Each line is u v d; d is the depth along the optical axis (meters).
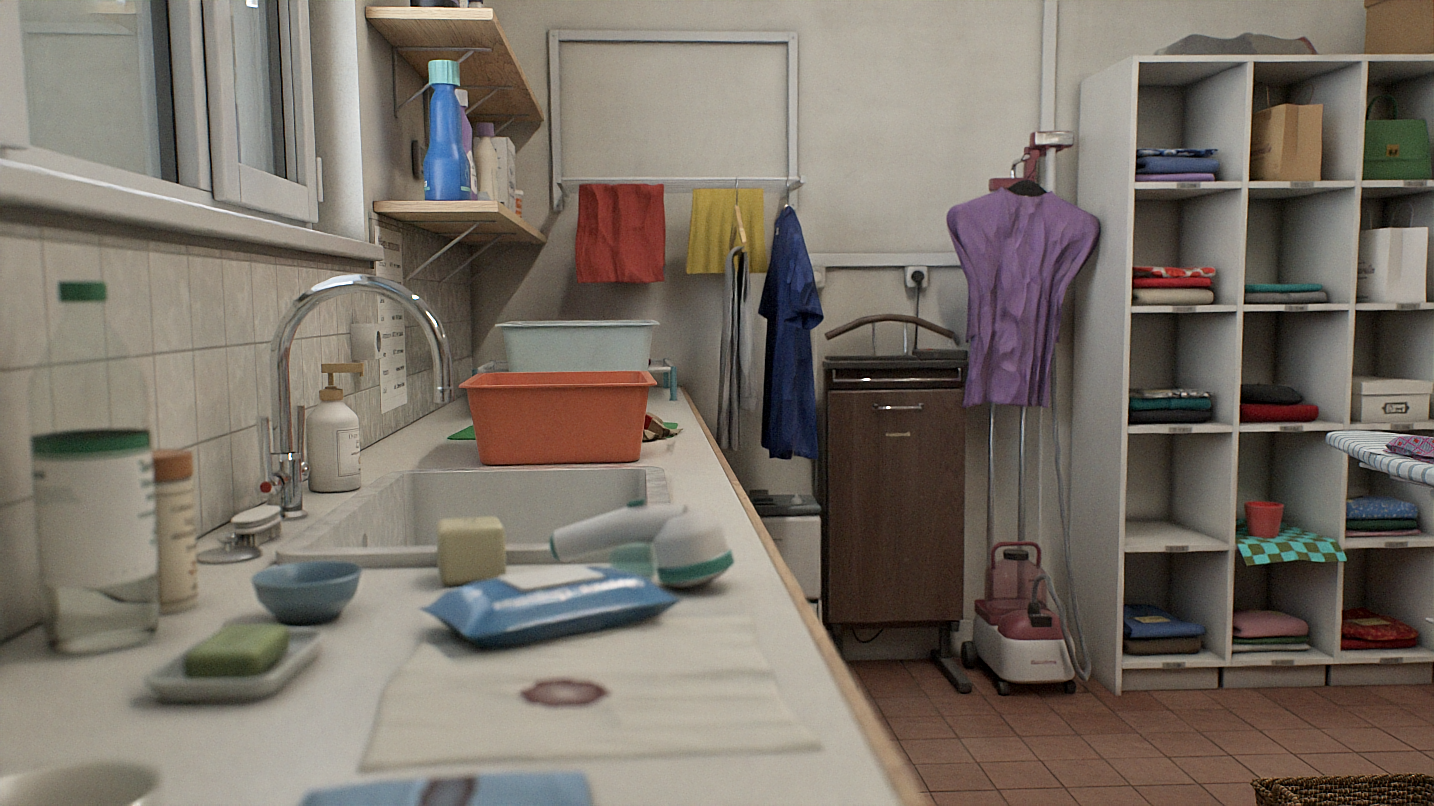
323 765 0.679
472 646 0.908
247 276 1.526
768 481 3.719
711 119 3.598
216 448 1.404
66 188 1.001
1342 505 3.424
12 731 0.742
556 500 1.759
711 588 1.086
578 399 1.901
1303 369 3.597
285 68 2.084
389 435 2.414
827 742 0.707
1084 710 3.315
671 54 3.571
